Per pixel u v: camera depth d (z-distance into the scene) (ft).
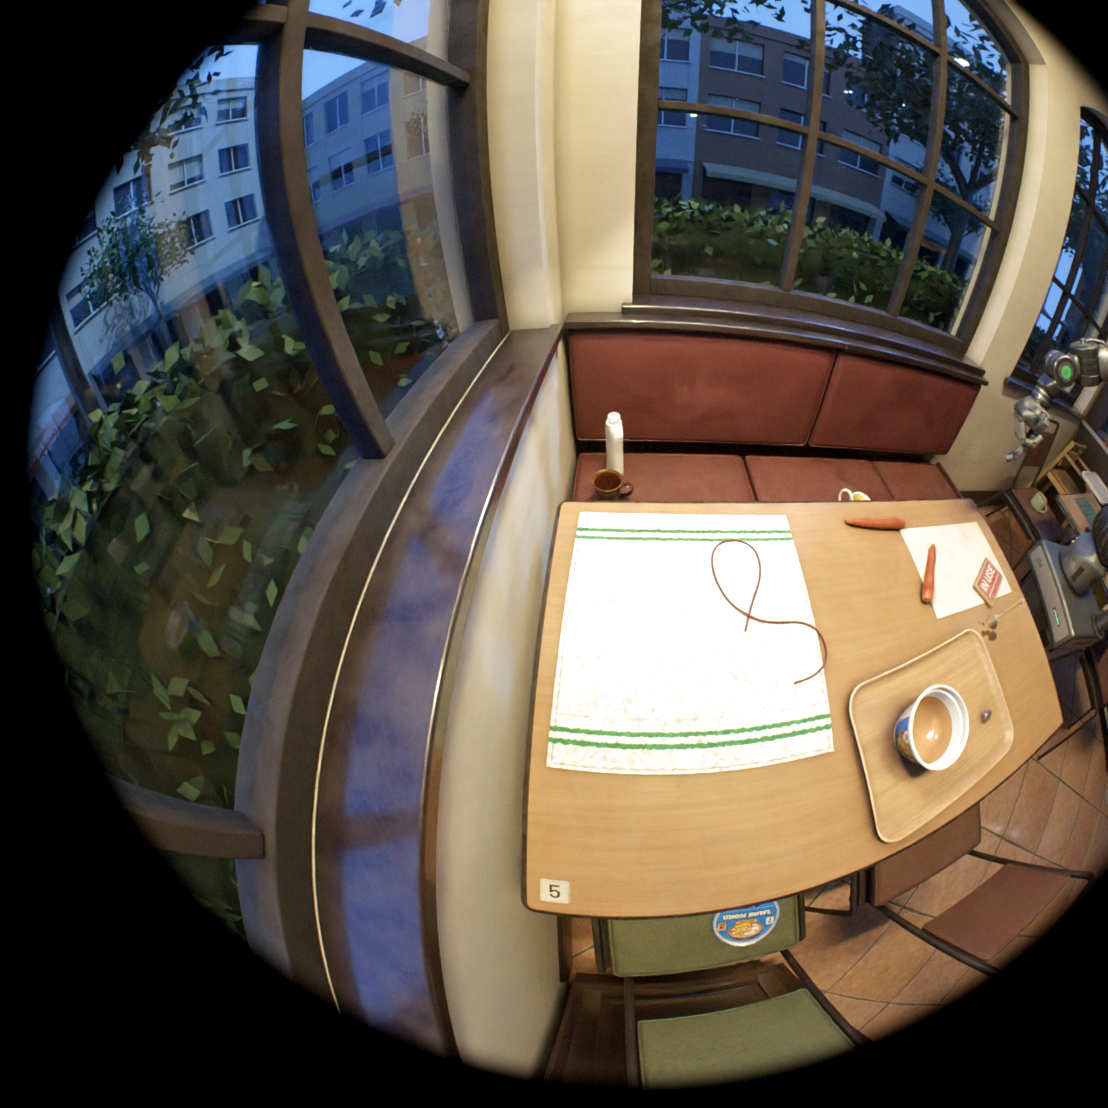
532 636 2.124
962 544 2.010
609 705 1.397
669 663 1.551
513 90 1.129
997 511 5.290
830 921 1.118
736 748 1.241
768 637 1.636
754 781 1.127
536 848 0.878
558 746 1.241
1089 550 1.128
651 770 1.180
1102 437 2.974
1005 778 0.709
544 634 1.645
